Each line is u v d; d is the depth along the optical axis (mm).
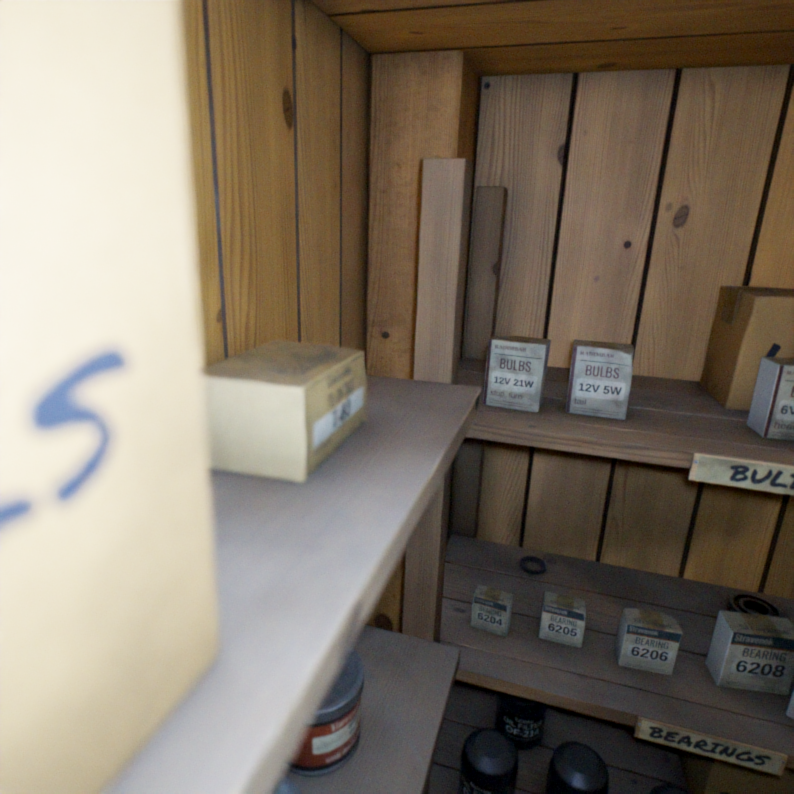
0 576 107
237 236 538
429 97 779
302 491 315
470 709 1078
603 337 932
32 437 111
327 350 403
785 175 798
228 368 341
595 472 1001
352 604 223
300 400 313
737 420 663
